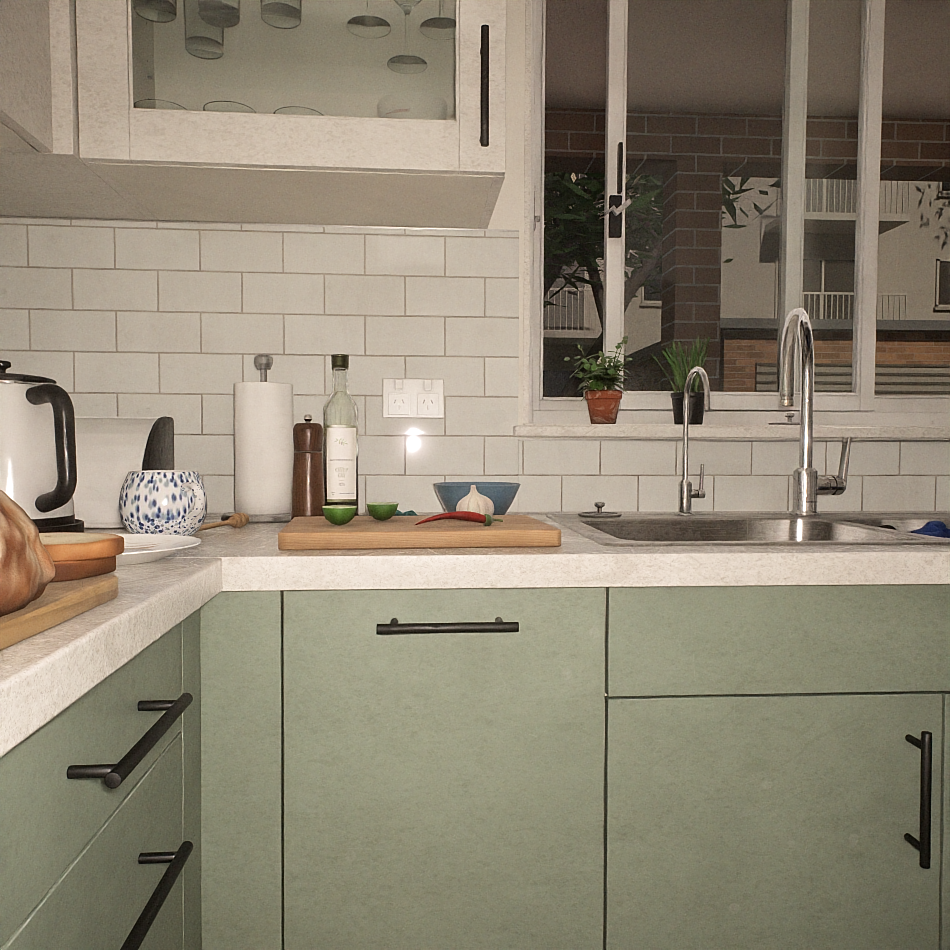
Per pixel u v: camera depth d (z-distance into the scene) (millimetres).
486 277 1599
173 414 1562
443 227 1586
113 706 724
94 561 710
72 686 546
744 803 1078
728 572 1028
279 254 1567
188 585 826
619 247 1748
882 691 1088
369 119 1257
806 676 1079
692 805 1073
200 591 873
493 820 1053
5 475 1083
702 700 1069
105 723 705
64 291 1538
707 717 1070
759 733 1077
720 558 1027
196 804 1003
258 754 1026
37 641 554
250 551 1031
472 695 1045
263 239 1563
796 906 1089
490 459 1613
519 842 1056
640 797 1067
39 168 1267
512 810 1054
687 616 1063
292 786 1031
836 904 1093
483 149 1268
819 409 1796
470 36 1260
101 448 1343
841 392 1802
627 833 1067
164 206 1459
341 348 1582
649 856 1071
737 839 1079
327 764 1033
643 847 1070
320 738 1031
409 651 1036
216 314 1562
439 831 1048
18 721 472
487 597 1042
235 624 1018
